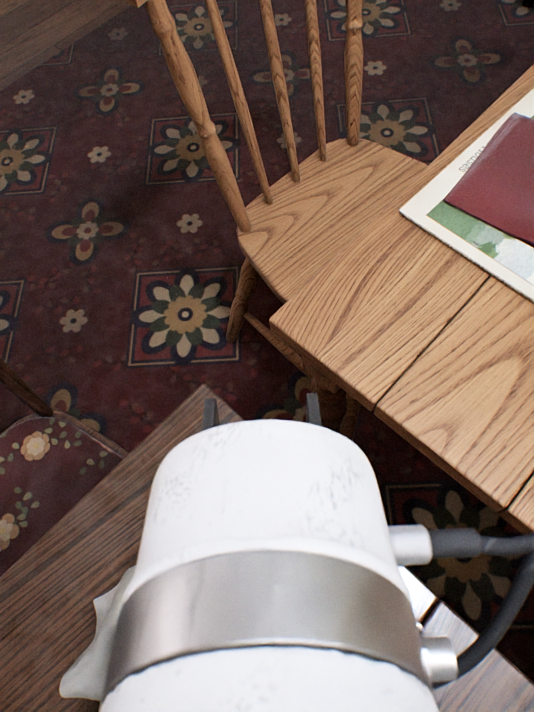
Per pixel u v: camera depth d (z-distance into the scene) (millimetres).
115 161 1730
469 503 1179
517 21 1894
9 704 436
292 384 1337
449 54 1842
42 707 433
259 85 1843
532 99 690
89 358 1412
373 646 105
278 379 1346
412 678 107
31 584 476
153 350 1409
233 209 935
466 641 432
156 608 113
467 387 528
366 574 118
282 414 1303
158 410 1332
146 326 1444
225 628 103
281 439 158
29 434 844
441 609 443
